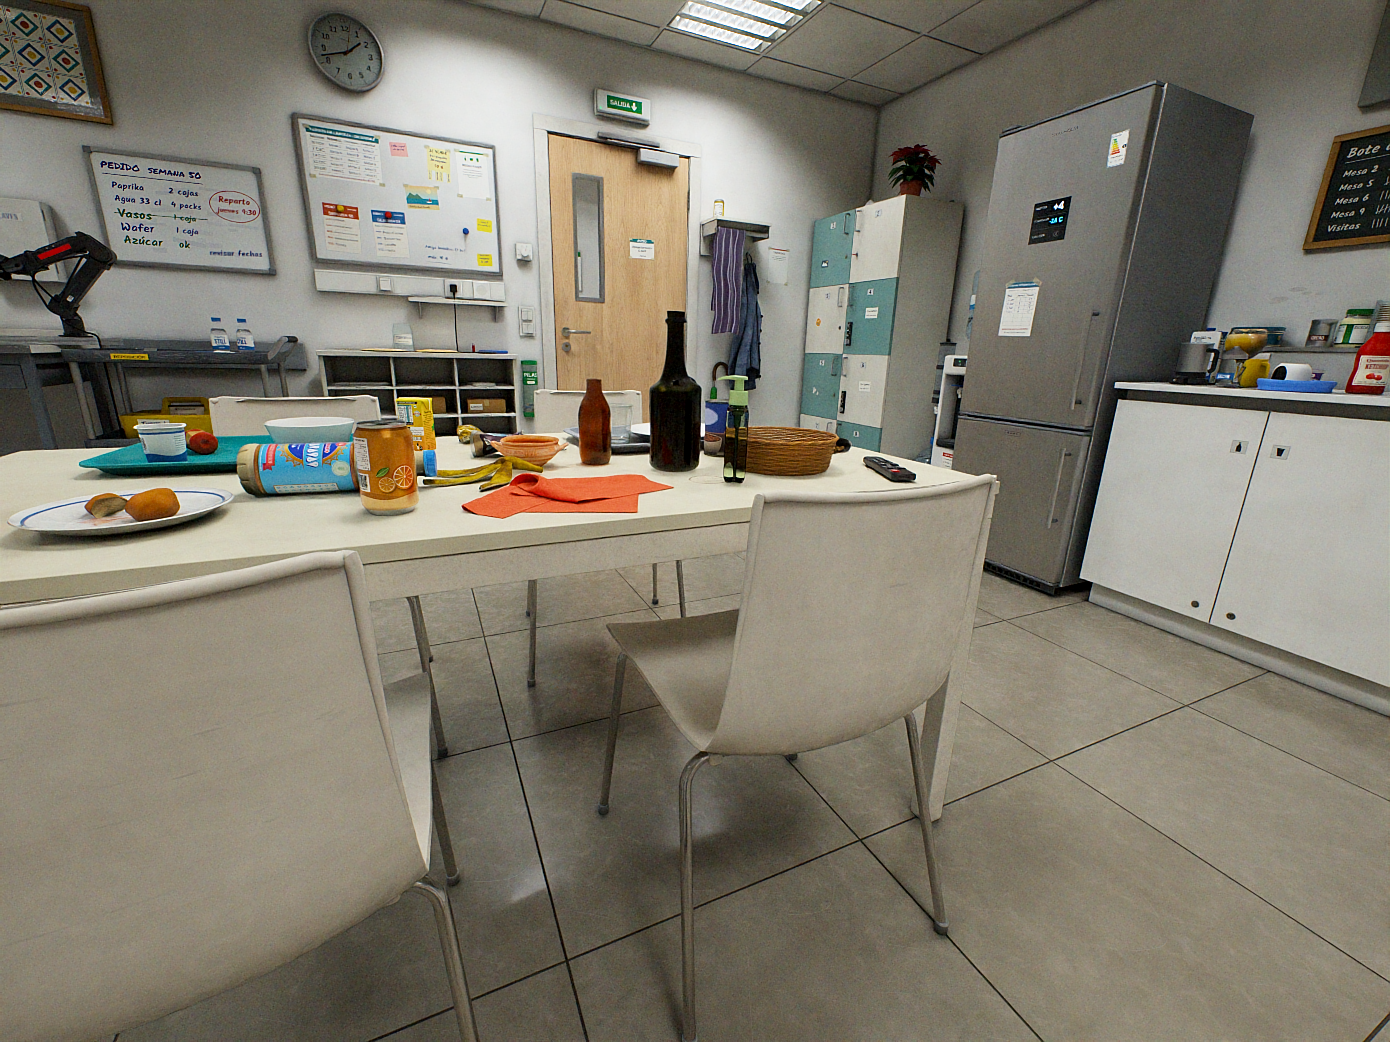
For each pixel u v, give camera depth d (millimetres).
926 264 3388
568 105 3155
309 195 2780
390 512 743
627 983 918
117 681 365
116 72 2423
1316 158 2103
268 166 2700
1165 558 2116
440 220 3030
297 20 2616
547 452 1029
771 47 3212
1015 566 2557
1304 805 1332
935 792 1230
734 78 3489
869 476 1073
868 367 3595
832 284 3825
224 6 2508
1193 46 2391
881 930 1014
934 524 726
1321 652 1765
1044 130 2270
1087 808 1304
